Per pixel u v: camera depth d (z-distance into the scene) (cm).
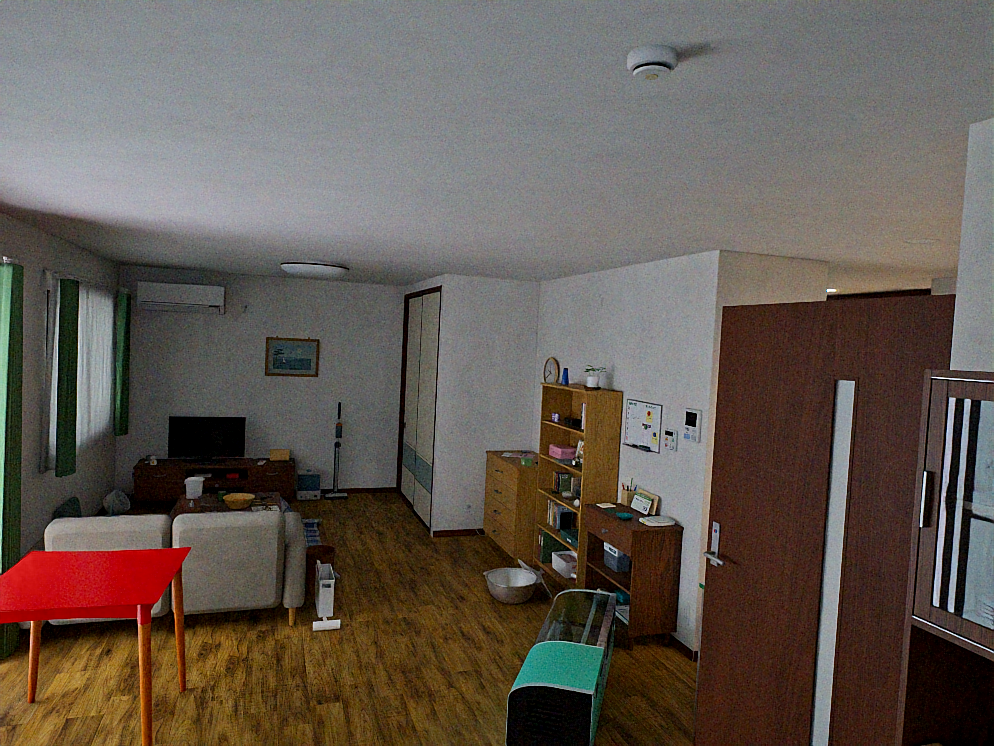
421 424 670.6
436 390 606.5
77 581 279.7
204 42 136.9
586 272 528.9
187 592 382.0
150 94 169.4
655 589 396.9
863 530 203.3
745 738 249.1
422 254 466.5
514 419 624.2
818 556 219.1
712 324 380.6
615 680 361.0
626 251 403.2
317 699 327.8
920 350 187.5
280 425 726.5
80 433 514.4
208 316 696.6
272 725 304.3
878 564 198.0
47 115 191.1
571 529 505.8
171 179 266.8
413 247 432.6
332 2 117.7
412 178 245.1
